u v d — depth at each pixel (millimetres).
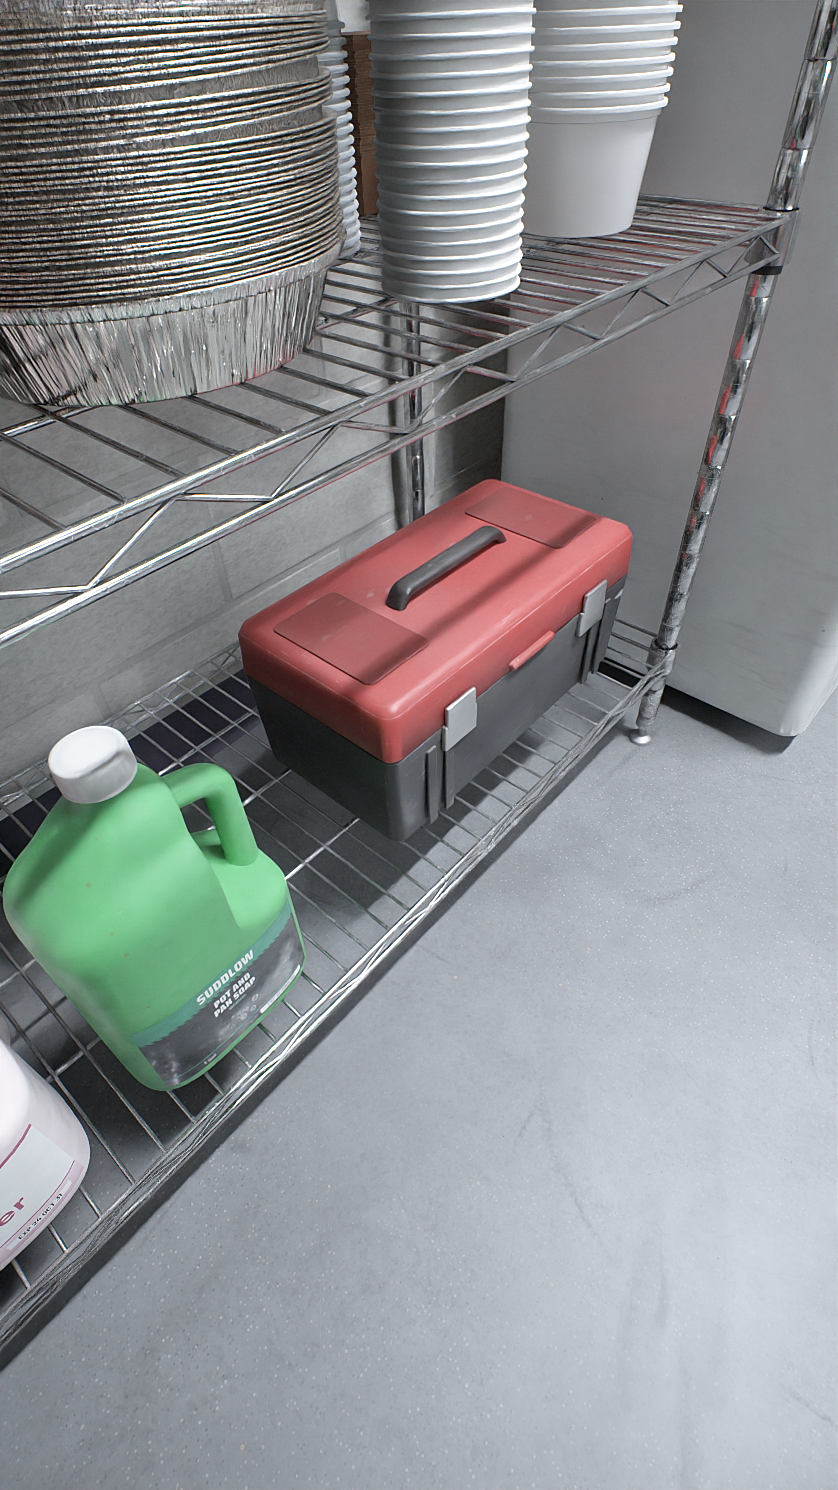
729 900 851
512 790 981
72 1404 559
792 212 589
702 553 905
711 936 820
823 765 995
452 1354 572
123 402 337
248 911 513
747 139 653
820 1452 527
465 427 1149
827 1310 584
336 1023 763
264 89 280
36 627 266
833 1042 733
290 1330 586
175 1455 537
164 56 254
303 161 310
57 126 257
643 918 838
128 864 419
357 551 1091
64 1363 576
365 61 557
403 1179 659
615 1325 581
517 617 674
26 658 773
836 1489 514
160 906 433
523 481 1028
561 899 860
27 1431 549
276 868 556
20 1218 463
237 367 346
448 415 385
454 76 368
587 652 827
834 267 662
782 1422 539
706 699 1024
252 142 291
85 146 260
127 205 273
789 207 590
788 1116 686
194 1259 621
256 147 293
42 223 275
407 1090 713
